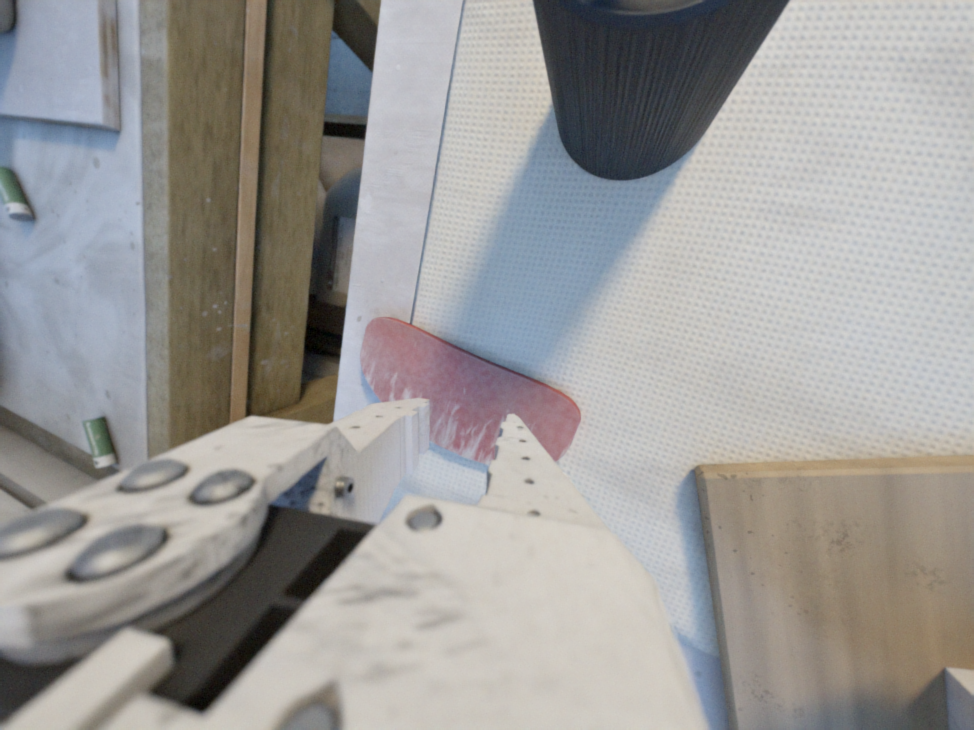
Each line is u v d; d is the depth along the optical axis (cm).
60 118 27.1
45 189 31.1
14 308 36.0
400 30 13.6
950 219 9.4
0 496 32.5
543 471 6.7
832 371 10.7
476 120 13.0
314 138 39.0
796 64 9.9
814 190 10.2
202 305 31.0
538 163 12.5
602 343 12.8
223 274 32.1
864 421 10.7
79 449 36.5
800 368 11.0
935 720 10.4
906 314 10.0
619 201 11.9
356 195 70.7
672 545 13.0
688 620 13.2
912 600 10.2
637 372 12.6
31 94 27.8
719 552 11.7
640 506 13.2
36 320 35.0
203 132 27.7
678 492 12.7
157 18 24.1
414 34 13.5
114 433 33.5
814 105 9.9
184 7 24.7
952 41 8.9
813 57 9.8
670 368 12.2
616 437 13.1
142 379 30.8
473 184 13.4
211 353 32.9
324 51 37.4
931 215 9.5
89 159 28.5
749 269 11.0
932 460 9.9
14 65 27.9
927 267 9.7
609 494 13.5
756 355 11.3
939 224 9.5
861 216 10.0
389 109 14.3
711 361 11.7
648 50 5.8
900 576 10.2
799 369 11.0
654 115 7.7
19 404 38.8
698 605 13.0
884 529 10.1
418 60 13.6
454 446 14.8
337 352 95.3
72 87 26.0
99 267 30.3
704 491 11.6
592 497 13.7
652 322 12.2
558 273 12.9
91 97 25.5
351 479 6.0
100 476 35.9
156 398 30.8
